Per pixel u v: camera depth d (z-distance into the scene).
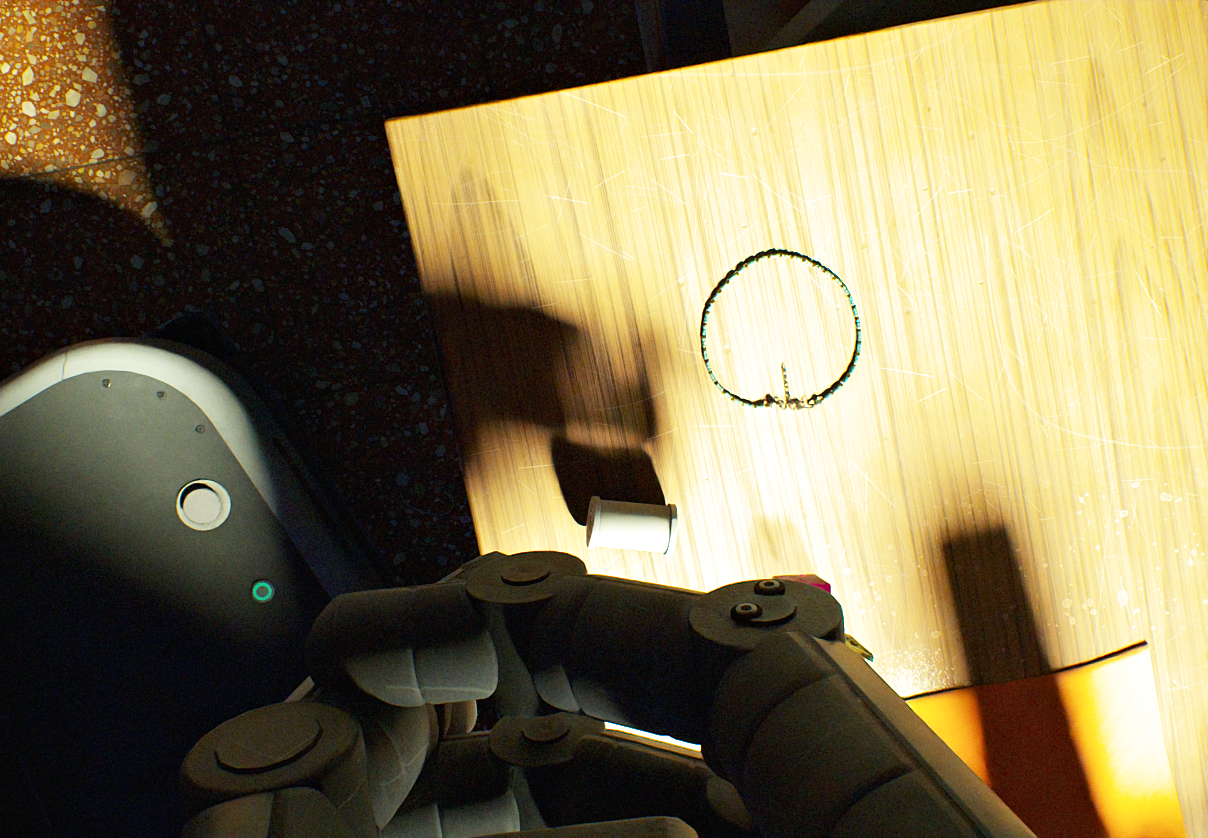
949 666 0.598
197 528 1.023
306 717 0.131
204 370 1.028
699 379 0.570
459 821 0.143
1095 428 0.600
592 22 1.299
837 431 0.581
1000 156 0.582
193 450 1.020
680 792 0.134
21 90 1.222
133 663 1.026
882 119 0.573
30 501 1.004
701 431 0.572
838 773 0.095
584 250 0.557
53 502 1.007
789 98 0.566
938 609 0.595
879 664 0.593
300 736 0.127
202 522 1.016
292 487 1.044
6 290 1.235
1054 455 0.598
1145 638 0.612
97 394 1.005
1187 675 0.617
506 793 0.143
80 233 1.241
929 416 0.587
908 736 0.098
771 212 0.569
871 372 0.581
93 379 1.004
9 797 1.019
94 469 1.010
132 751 1.031
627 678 0.126
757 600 0.126
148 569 1.022
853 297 0.577
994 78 0.579
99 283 1.247
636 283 0.562
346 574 1.052
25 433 1.000
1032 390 0.594
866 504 0.586
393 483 1.305
